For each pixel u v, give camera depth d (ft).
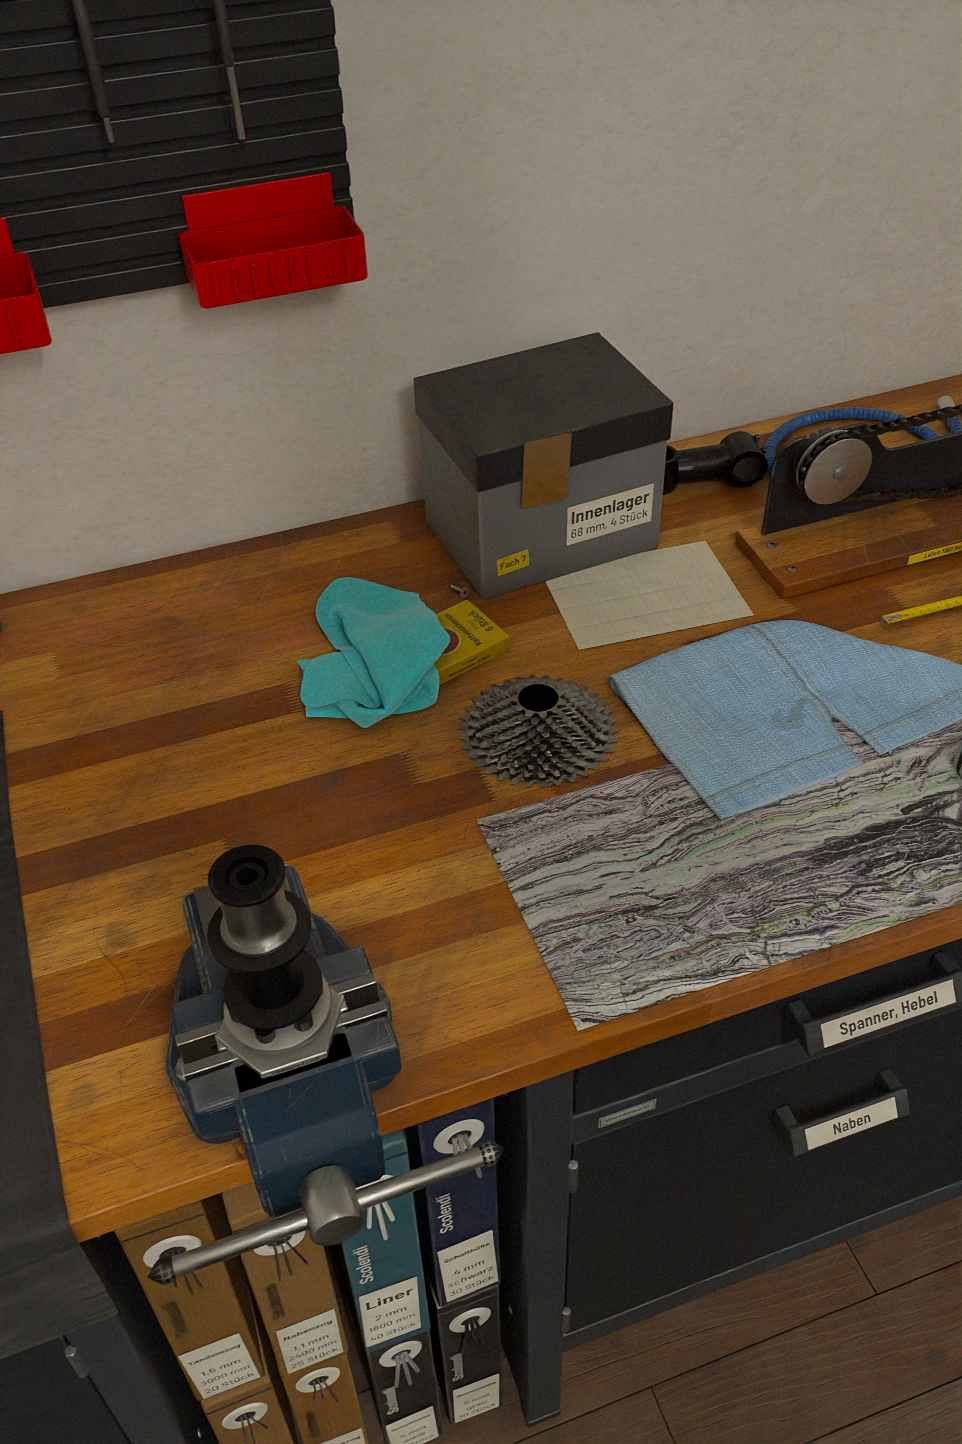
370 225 4.012
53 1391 3.480
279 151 3.677
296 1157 2.559
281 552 4.446
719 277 4.574
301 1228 2.551
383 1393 4.494
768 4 3.998
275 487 4.504
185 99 3.531
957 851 3.433
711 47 4.023
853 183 4.516
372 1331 4.040
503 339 4.435
